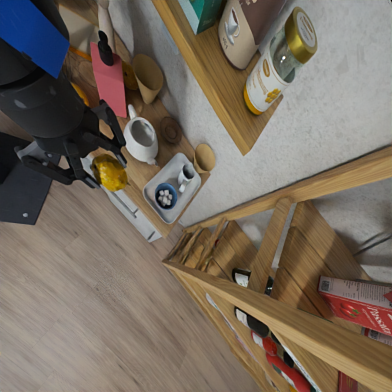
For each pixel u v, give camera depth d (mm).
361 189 419
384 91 316
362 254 518
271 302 301
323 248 462
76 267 1124
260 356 702
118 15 605
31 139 1177
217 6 292
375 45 296
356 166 366
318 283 412
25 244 1053
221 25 306
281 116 425
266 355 706
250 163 560
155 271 1336
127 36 628
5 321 966
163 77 611
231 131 307
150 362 1209
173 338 1306
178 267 867
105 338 1121
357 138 370
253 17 268
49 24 149
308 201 484
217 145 611
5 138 1114
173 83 593
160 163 605
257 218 711
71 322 1067
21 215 1063
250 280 387
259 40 296
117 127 263
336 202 470
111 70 455
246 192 657
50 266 1076
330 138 394
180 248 1341
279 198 520
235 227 799
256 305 320
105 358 1105
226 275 715
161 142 628
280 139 456
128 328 1184
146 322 1239
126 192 523
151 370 1204
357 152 383
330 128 384
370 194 415
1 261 1003
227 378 1454
